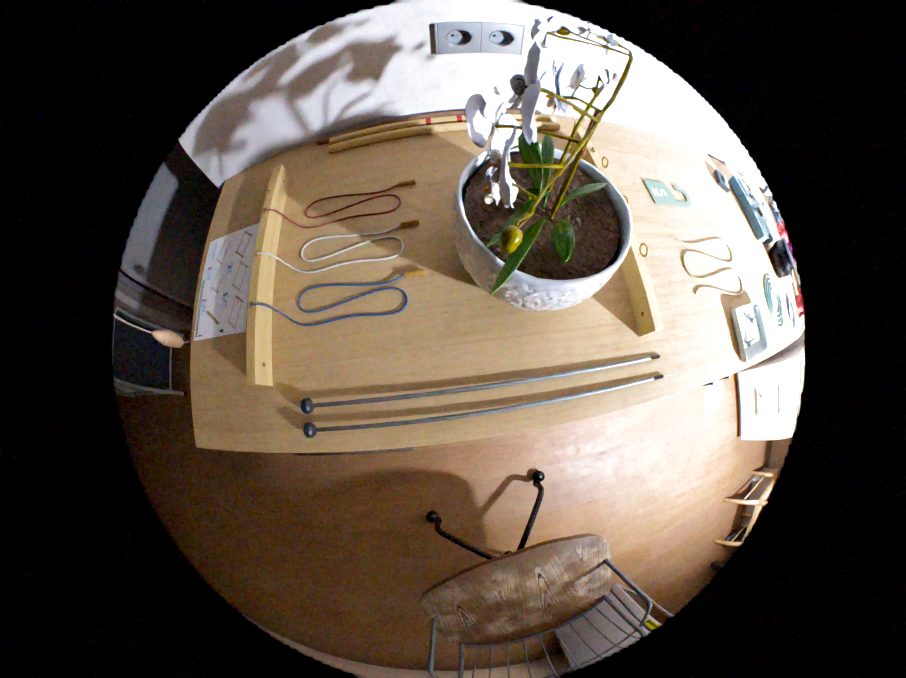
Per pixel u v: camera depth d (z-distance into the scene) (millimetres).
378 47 283
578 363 385
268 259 393
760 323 387
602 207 300
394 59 320
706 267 417
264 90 283
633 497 1161
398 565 1113
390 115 458
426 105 448
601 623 799
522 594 640
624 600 844
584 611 612
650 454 1200
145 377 898
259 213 439
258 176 459
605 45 99
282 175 420
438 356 388
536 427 370
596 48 269
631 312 399
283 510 1153
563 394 378
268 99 313
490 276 301
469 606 634
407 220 426
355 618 1027
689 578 993
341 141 458
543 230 297
